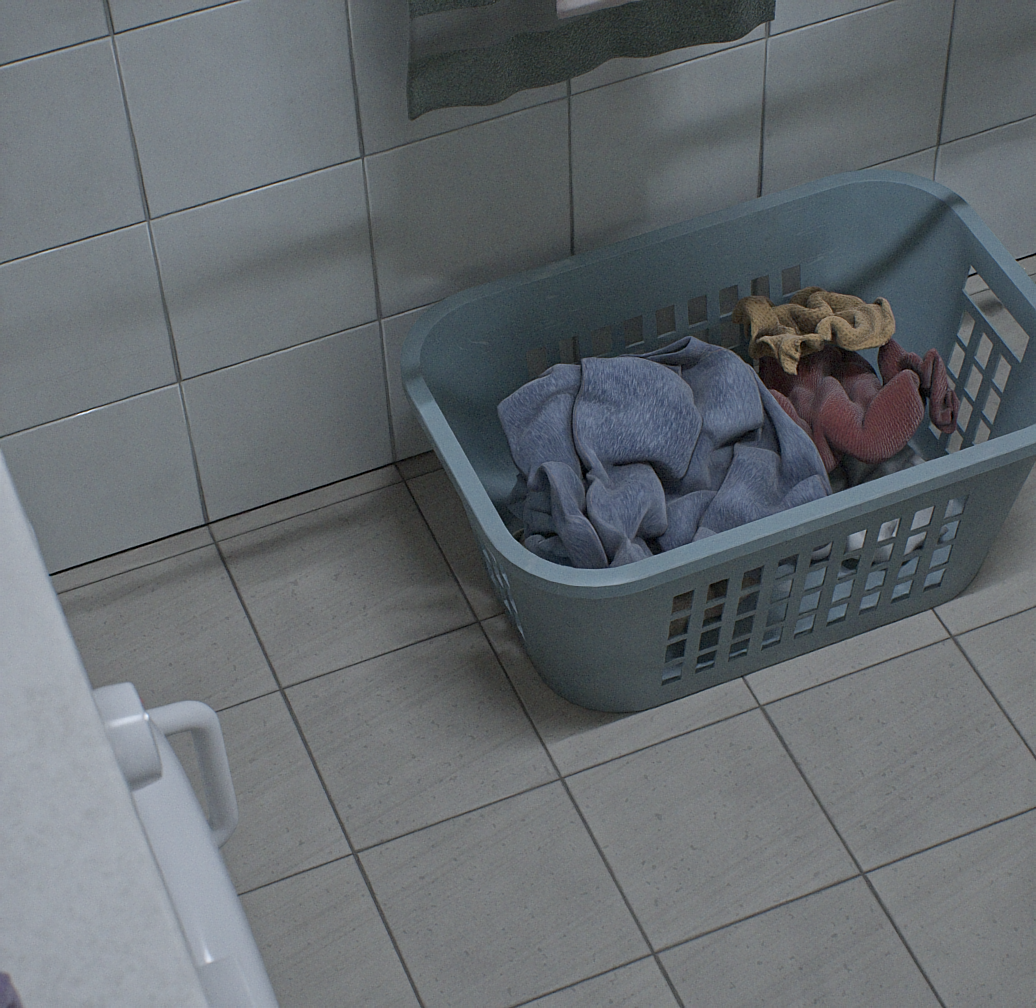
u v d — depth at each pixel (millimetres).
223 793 1579
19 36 2008
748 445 2293
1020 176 2608
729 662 2303
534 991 2122
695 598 2175
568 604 2141
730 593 2193
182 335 2304
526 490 2298
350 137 2217
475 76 2060
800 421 2341
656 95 2325
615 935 2156
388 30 2149
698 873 2195
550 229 2394
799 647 2336
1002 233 2661
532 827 2235
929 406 2342
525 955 2147
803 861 2198
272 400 2410
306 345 2376
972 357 2385
